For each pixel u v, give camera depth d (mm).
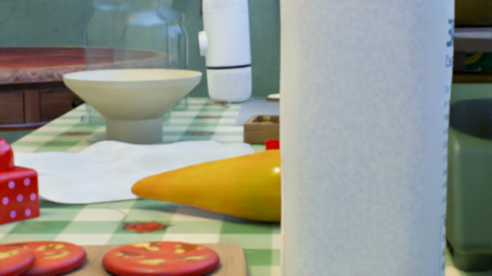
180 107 1261
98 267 470
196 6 3555
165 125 1086
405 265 344
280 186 589
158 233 592
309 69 339
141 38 3580
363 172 341
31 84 2018
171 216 637
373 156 340
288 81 345
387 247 344
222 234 588
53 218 633
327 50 336
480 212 496
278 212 599
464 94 636
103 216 638
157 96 911
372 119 337
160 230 599
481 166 502
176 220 626
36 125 2036
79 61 2237
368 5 331
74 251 473
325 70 338
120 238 580
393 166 339
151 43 3582
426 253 344
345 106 338
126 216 638
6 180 615
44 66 2083
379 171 340
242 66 1294
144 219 629
